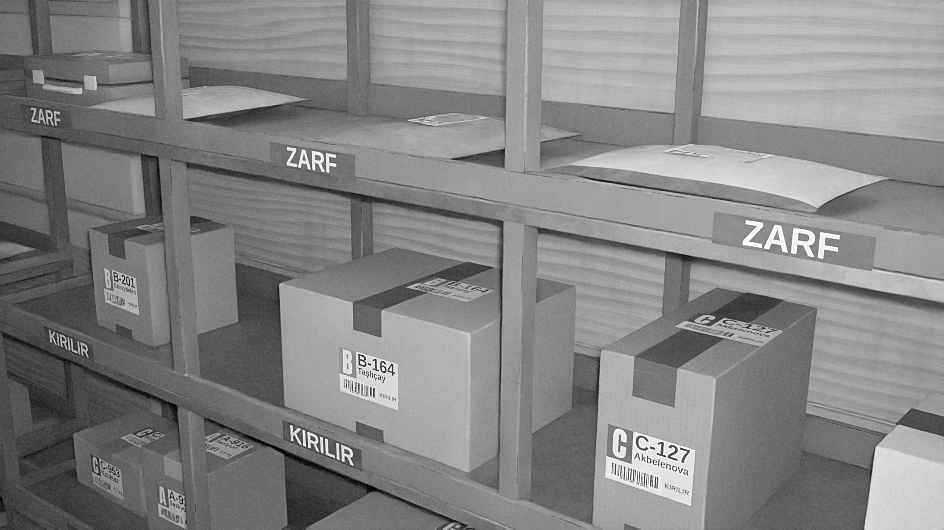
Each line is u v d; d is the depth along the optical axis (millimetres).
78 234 2398
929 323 1202
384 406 1315
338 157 1170
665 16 1326
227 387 1502
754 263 888
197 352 1464
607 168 1079
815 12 1207
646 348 1074
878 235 817
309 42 1730
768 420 1141
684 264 1348
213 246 1704
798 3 1217
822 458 1295
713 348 1075
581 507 1175
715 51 1294
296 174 1220
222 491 1678
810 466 1274
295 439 1327
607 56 1390
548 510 1099
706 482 1029
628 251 1435
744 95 1283
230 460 1693
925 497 925
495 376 1263
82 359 1618
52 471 1979
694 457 1029
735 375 1037
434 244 1653
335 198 1770
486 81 1522
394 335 1277
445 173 1079
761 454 1143
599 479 1110
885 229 813
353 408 1351
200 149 1322
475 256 1606
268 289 1898
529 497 1137
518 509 1116
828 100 1220
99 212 2383
